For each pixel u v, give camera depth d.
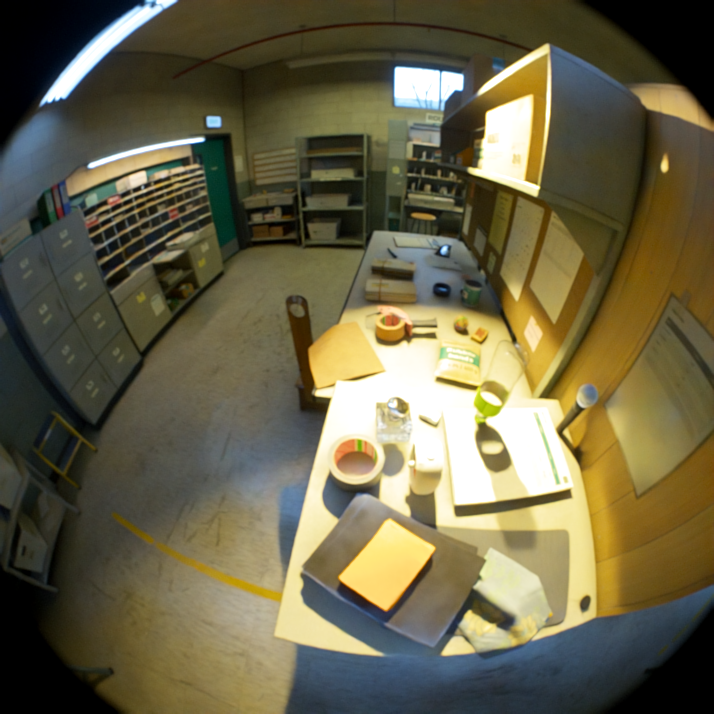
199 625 0.706
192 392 1.834
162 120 1.428
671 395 0.227
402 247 1.636
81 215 0.973
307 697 0.499
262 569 1.017
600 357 0.445
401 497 0.449
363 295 1.165
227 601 0.853
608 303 0.413
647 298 0.289
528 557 0.336
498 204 1.003
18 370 0.724
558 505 0.403
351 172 3.113
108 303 1.473
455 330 0.992
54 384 1.114
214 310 2.678
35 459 0.818
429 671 0.622
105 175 1.142
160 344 2.267
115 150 1.096
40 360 0.897
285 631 0.263
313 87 2.425
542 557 0.330
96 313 1.359
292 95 2.520
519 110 0.305
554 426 0.545
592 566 0.287
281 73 2.199
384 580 0.296
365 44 1.727
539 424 0.531
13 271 0.470
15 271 0.489
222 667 0.548
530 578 0.302
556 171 0.281
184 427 1.600
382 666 0.664
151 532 1.030
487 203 1.156
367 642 0.257
